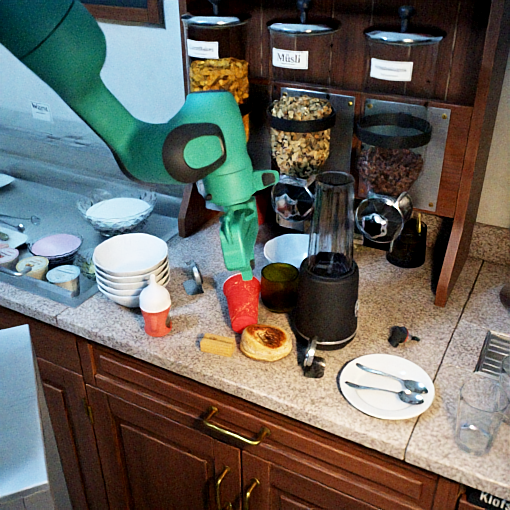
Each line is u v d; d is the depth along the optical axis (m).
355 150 1.261
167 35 1.582
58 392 1.407
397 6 1.259
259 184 1.013
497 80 1.152
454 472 0.902
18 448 0.907
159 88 1.671
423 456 0.918
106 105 0.923
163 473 1.343
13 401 0.993
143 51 1.642
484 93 1.085
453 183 1.191
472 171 1.158
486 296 1.283
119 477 1.443
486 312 1.233
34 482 0.853
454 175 1.183
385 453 0.954
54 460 1.313
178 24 1.551
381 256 1.432
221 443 1.185
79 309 1.253
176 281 1.343
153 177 0.944
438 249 1.458
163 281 1.232
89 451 1.458
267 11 1.401
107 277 1.188
